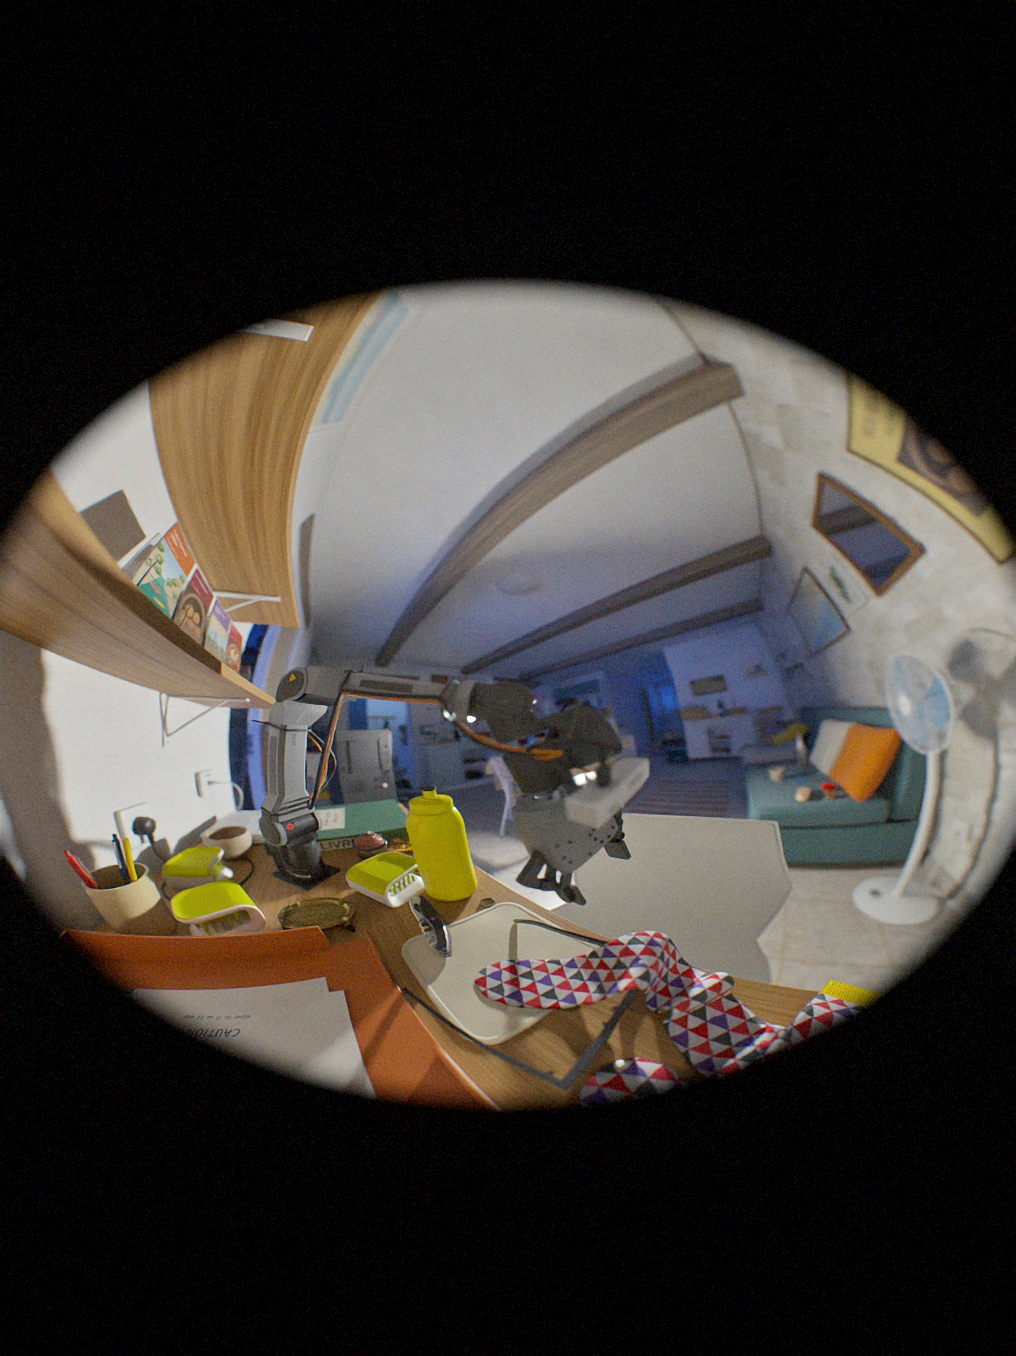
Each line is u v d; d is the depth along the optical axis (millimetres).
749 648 2386
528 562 1432
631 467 546
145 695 141
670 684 7022
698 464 415
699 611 2149
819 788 466
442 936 111
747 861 171
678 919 179
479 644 3043
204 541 145
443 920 146
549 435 407
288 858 180
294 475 118
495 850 1188
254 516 154
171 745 198
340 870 231
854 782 290
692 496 651
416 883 216
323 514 702
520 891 727
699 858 235
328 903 133
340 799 965
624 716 5021
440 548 1203
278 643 1221
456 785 3003
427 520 936
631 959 54
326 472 409
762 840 171
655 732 6246
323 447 247
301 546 673
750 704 2386
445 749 3032
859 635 410
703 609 2089
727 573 1344
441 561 1309
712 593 1719
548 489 682
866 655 401
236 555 214
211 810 269
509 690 212
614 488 712
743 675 2479
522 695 210
